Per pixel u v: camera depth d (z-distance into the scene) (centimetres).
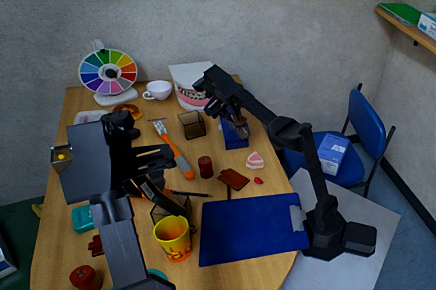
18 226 108.1
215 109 96.3
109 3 119.7
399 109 208.1
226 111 100.3
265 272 87.6
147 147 56.5
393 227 117.7
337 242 106.8
